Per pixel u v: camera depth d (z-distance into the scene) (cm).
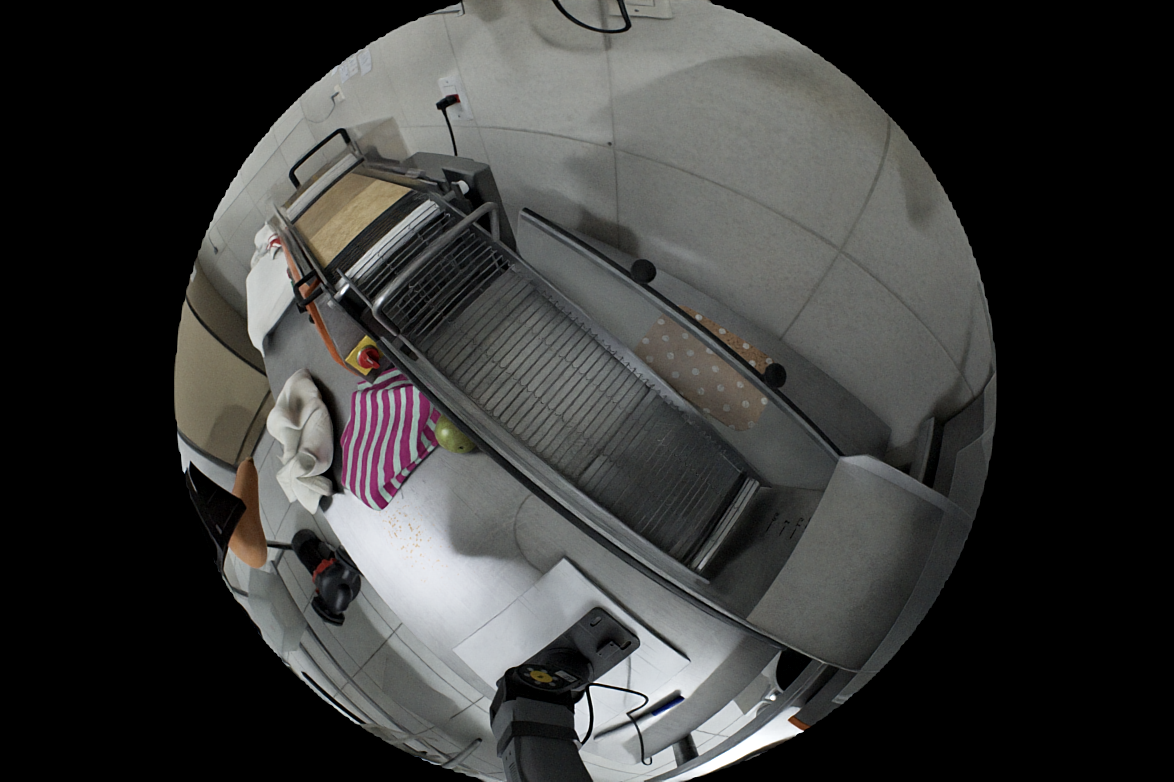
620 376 34.8
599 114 34.0
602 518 32.4
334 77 36.5
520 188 59.8
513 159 52.6
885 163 14.5
